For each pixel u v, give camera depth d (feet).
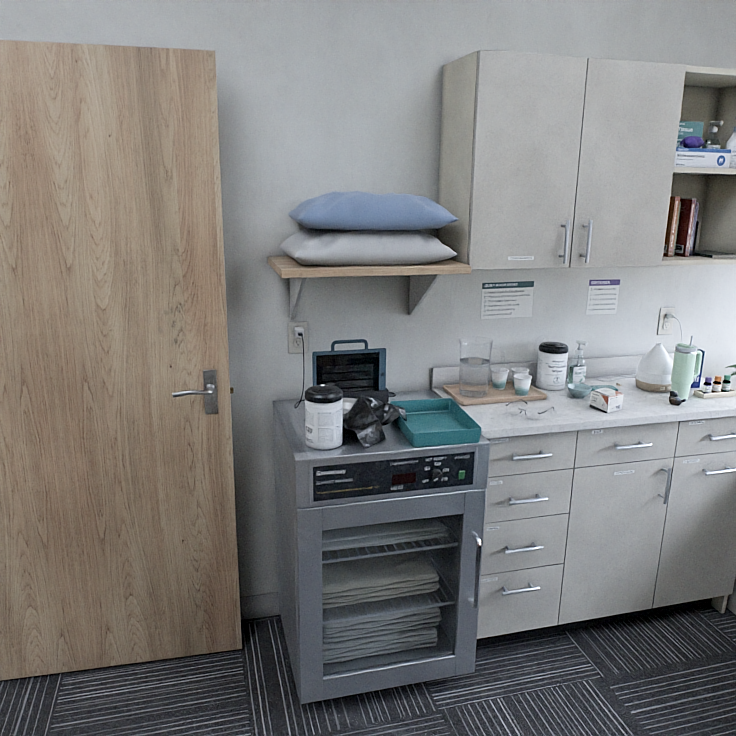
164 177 6.509
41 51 5.998
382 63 7.329
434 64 7.476
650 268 8.897
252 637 8.333
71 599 7.429
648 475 7.888
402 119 7.543
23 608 7.330
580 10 7.745
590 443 7.548
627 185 7.355
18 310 6.525
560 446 7.452
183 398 7.122
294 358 7.944
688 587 8.541
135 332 6.831
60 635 7.512
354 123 7.419
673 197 8.046
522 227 7.161
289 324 7.806
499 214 7.054
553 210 7.203
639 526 8.057
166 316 6.860
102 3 6.499
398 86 7.437
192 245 6.735
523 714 7.177
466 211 7.094
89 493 7.161
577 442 7.498
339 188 7.562
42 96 6.093
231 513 7.592
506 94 6.738
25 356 6.651
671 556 8.323
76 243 6.485
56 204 6.355
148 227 6.596
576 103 6.955
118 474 7.179
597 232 7.409
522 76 6.733
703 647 8.255
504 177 6.962
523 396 7.994
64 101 6.144
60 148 6.238
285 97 7.162
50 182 6.294
